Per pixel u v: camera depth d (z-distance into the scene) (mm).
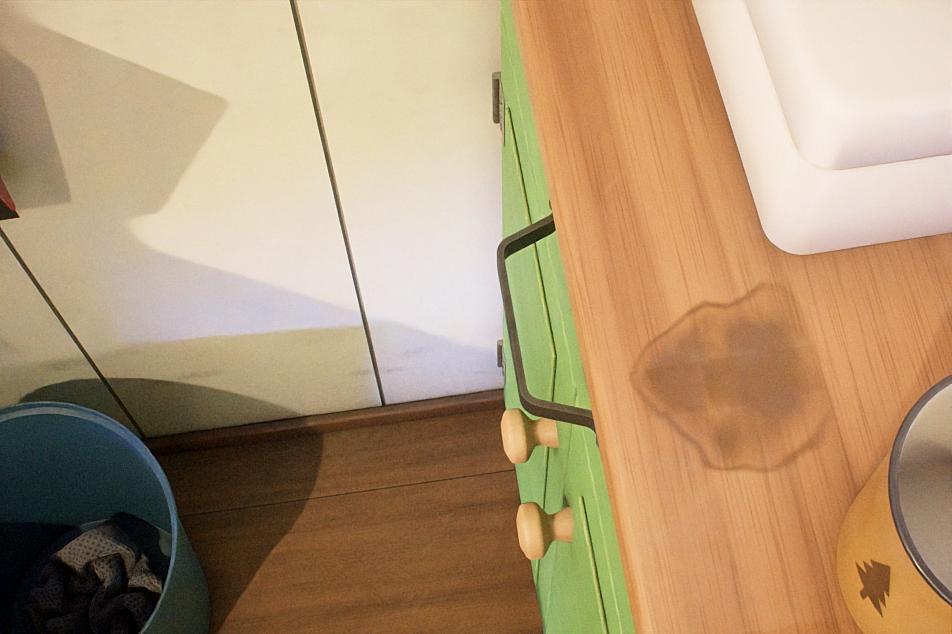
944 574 418
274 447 1317
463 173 942
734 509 433
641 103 510
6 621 1220
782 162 439
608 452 445
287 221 965
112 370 1145
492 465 1305
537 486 936
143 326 1079
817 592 419
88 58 763
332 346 1168
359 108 852
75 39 746
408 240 1018
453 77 837
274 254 1006
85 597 1231
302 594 1246
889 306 467
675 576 422
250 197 928
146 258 981
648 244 480
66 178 870
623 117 507
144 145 851
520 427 750
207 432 1293
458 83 844
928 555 422
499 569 1255
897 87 396
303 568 1258
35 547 1249
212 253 990
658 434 445
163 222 940
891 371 455
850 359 457
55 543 1267
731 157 497
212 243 977
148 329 1086
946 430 408
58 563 1228
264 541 1271
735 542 427
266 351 1157
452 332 1179
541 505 930
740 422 447
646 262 477
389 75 825
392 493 1293
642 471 439
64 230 928
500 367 1207
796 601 418
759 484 436
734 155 498
